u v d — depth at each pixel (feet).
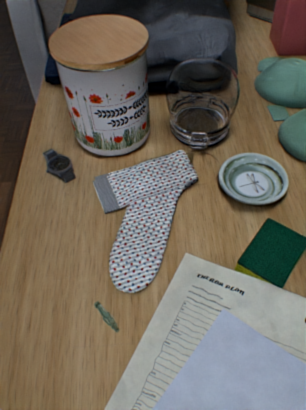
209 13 2.277
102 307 1.348
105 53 1.451
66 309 1.366
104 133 1.696
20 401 1.162
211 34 1.953
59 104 2.103
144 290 1.414
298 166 1.822
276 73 2.084
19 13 3.405
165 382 1.211
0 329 1.313
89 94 1.532
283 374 1.226
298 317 1.331
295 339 1.299
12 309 1.362
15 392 1.180
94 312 1.360
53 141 1.916
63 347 1.281
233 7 2.882
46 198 1.685
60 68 1.511
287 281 1.443
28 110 6.707
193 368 1.236
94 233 1.571
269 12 2.661
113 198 1.655
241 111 2.079
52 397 1.177
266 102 2.131
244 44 2.524
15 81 7.274
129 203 1.635
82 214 1.632
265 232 1.486
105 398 1.181
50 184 1.737
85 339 1.299
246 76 2.288
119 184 1.704
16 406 1.151
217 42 1.940
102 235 1.565
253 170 1.763
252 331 1.314
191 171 1.718
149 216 1.595
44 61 3.836
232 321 1.335
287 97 2.065
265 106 2.108
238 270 1.447
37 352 1.268
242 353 1.269
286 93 2.061
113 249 1.493
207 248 1.530
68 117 2.034
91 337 1.304
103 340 1.298
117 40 1.513
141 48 1.475
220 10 2.338
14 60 7.761
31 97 6.945
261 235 1.477
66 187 1.726
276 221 1.618
